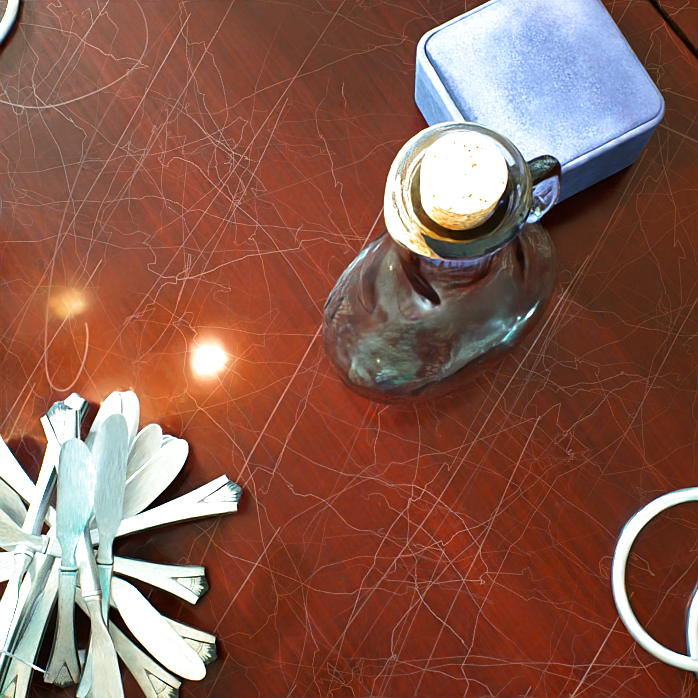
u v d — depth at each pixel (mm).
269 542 514
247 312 534
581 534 511
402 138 548
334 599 509
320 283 536
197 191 546
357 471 519
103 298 538
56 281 540
